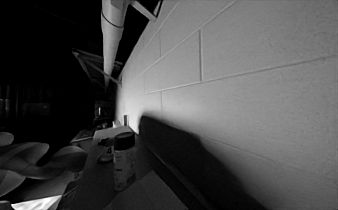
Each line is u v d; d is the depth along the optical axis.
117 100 1.596
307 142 0.101
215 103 0.184
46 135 3.058
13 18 2.806
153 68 0.415
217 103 0.181
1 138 0.402
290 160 0.110
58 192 1.106
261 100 0.130
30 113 3.696
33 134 3.172
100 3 2.265
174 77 0.291
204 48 0.203
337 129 0.088
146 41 0.479
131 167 0.247
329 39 0.091
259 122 0.132
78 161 0.436
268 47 0.124
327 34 0.091
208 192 0.199
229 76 0.164
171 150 0.308
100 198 0.210
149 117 0.458
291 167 0.111
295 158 0.107
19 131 3.532
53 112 4.249
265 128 0.127
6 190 0.446
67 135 3.034
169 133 0.317
